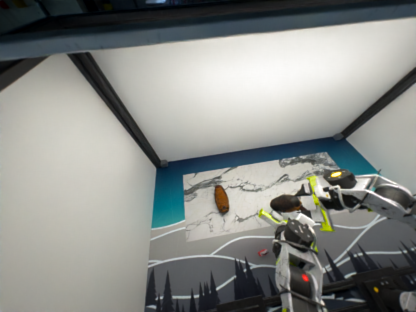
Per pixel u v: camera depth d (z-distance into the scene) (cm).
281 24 17.3
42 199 25.7
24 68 22.8
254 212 71.6
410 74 62.3
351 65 55.2
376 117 79.2
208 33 16.9
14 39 15.2
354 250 60.8
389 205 31.2
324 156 89.8
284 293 27.8
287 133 87.4
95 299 33.3
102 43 16.1
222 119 68.4
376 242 62.2
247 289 55.0
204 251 62.8
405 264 57.4
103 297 35.6
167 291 55.6
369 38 47.8
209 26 16.4
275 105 66.3
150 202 73.0
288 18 16.9
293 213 70.5
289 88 59.5
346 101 71.9
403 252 59.7
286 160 89.2
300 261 33.2
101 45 16.2
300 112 73.2
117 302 40.0
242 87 55.5
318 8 18.1
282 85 57.7
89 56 38.5
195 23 16.1
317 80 58.5
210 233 66.8
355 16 17.8
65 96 33.5
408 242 61.7
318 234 64.9
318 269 28.7
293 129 84.9
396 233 63.8
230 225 68.5
